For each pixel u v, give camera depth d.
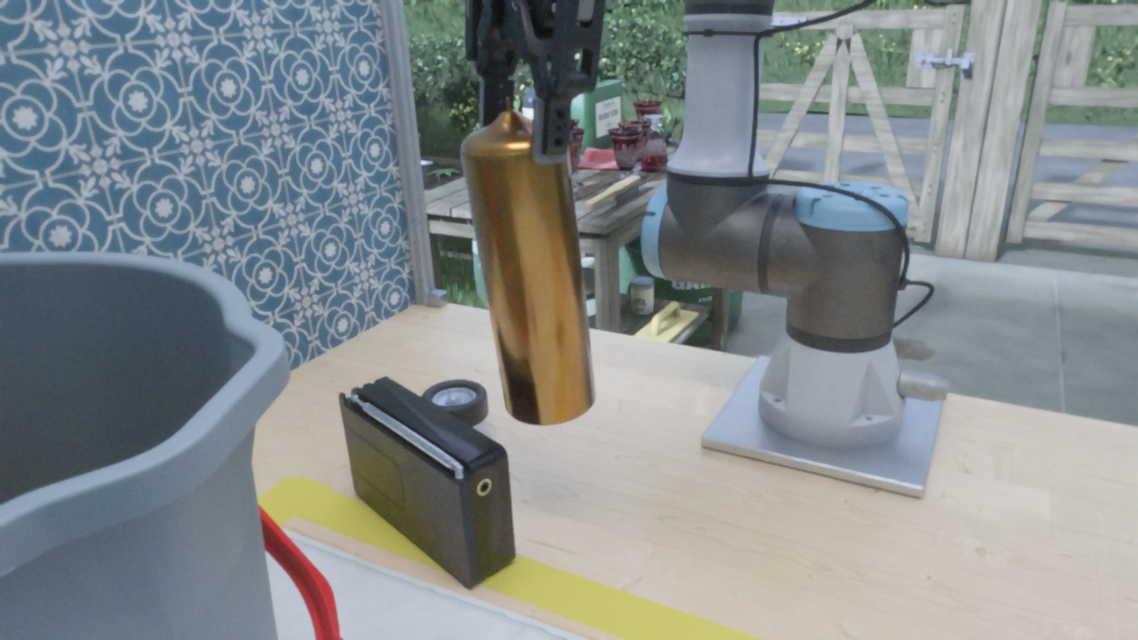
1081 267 3.529
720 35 0.647
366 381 0.843
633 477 0.663
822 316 0.655
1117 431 0.704
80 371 0.416
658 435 0.723
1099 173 3.434
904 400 0.691
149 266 0.381
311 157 0.850
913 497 0.625
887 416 0.676
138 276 0.385
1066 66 3.334
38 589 0.214
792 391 0.683
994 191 3.520
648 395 0.794
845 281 0.636
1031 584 0.533
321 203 0.873
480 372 0.854
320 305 0.895
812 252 0.642
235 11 0.741
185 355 0.387
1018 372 2.631
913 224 3.704
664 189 0.725
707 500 0.630
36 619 0.215
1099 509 0.604
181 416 0.407
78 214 0.643
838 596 0.528
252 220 0.795
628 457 0.691
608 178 2.088
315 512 0.633
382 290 0.984
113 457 0.433
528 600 0.534
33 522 0.200
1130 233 3.440
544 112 0.466
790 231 0.652
